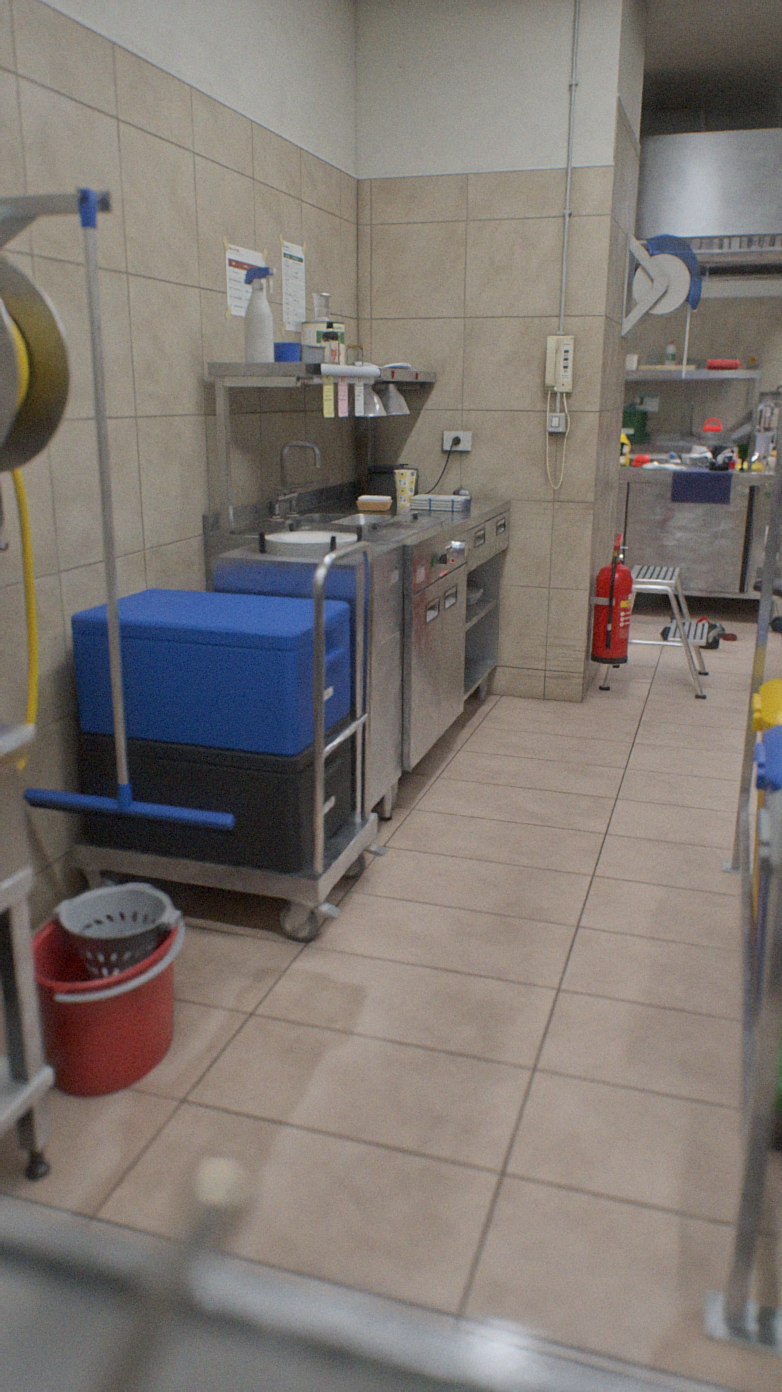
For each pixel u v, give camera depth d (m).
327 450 4.277
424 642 3.348
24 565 2.319
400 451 4.569
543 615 4.575
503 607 4.619
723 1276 1.624
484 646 4.653
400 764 3.321
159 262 2.933
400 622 3.177
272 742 2.460
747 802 2.871
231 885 2.583
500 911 2.761
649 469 6.248
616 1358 1.487
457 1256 1.658
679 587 5.010
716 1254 1.665
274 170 3.573
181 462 3.153
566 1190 1.796
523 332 4.279
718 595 6.260
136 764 2.595
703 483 6.107
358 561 2.802
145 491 2.974
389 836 3.222
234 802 2.538
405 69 4.152
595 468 4.341
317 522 3.564
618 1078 2.091
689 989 2.406
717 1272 1.631
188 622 2.470
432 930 2.661
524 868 3.012
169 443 3.076
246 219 3.410
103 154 2.637
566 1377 0.470
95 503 2.745
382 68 4.177
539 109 4.046
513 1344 0.486
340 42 4.035
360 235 4.371
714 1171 1.843
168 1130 1.935
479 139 4.140
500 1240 1.689
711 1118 1.978
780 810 1.916
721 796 3.562
